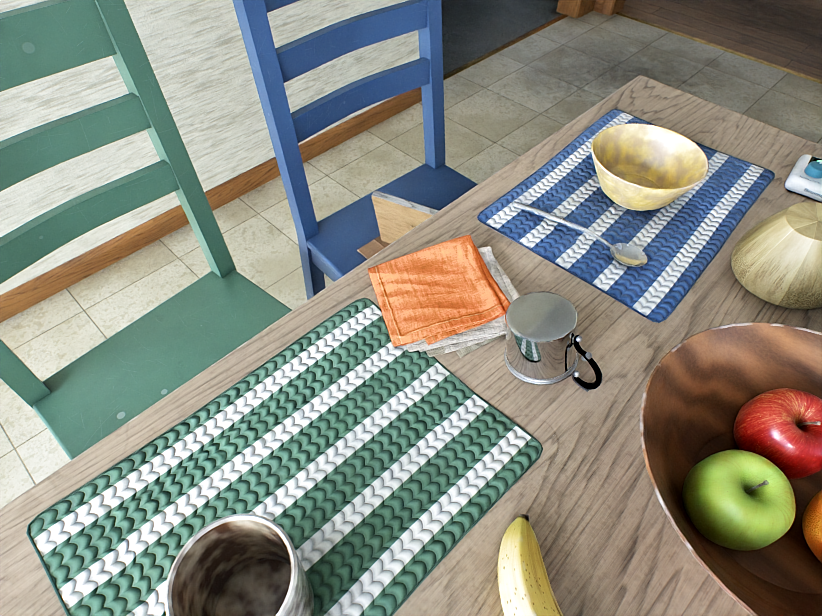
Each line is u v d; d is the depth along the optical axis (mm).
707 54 2652
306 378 551
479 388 548
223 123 1722
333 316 605
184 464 491
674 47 2697
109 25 714
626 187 669
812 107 2340
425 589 429
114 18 715
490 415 526
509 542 427
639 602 424
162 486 478
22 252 766
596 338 590
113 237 1663
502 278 629
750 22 2896
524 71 2524
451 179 1250
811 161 761
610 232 698
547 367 522
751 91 2424
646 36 2775
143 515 462
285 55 885
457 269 635
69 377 896
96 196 811
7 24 647
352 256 1085
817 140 2177
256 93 1749
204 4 1480
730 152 819
